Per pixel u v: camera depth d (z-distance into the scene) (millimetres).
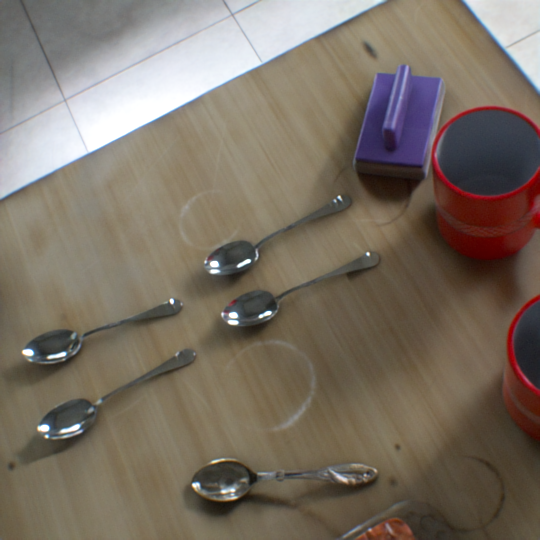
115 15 1939
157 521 648
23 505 675
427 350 664
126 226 771
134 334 722
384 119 710
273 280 718
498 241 657
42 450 692
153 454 672
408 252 704
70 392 710
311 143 770
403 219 718
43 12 1990
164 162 793
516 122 638
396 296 689
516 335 583
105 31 1924
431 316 676
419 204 721
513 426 626
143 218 771
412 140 725
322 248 721
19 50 1952
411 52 792
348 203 733
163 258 748
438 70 777
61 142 1809
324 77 799
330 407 660
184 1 1915
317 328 691
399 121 710
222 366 693
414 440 636
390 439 640
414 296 686
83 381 712
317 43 818
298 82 803
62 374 719
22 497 678
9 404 717
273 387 676
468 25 792
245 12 1864
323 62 807
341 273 702
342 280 705
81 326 735
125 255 758
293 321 698
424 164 719
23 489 681
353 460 639
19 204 806
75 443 689
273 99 800
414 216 717
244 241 734
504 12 1725
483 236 651
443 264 693
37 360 717
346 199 736
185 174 783
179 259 745
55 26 1962
